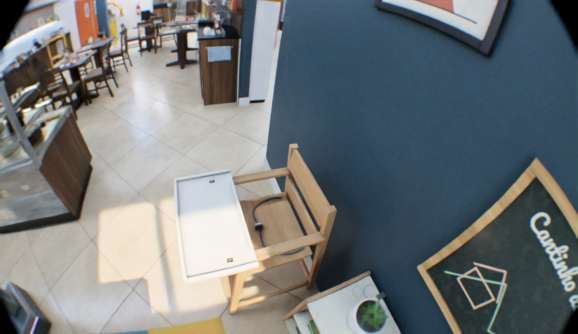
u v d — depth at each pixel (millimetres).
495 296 319
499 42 251
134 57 3993
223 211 812
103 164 1725
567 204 168
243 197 1789
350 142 827
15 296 477
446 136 448
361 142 766
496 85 293
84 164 1453
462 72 362
